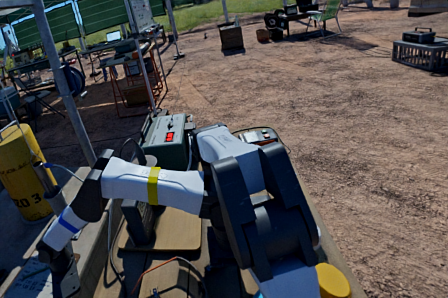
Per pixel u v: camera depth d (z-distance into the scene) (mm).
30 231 914
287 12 4832
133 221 561
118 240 640
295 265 215
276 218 227
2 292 686
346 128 1658
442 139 1326
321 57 3233
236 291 443
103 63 2769
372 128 1568
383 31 3645
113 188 396
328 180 1278
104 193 400
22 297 653
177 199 383
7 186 903
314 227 216
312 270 208
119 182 391
